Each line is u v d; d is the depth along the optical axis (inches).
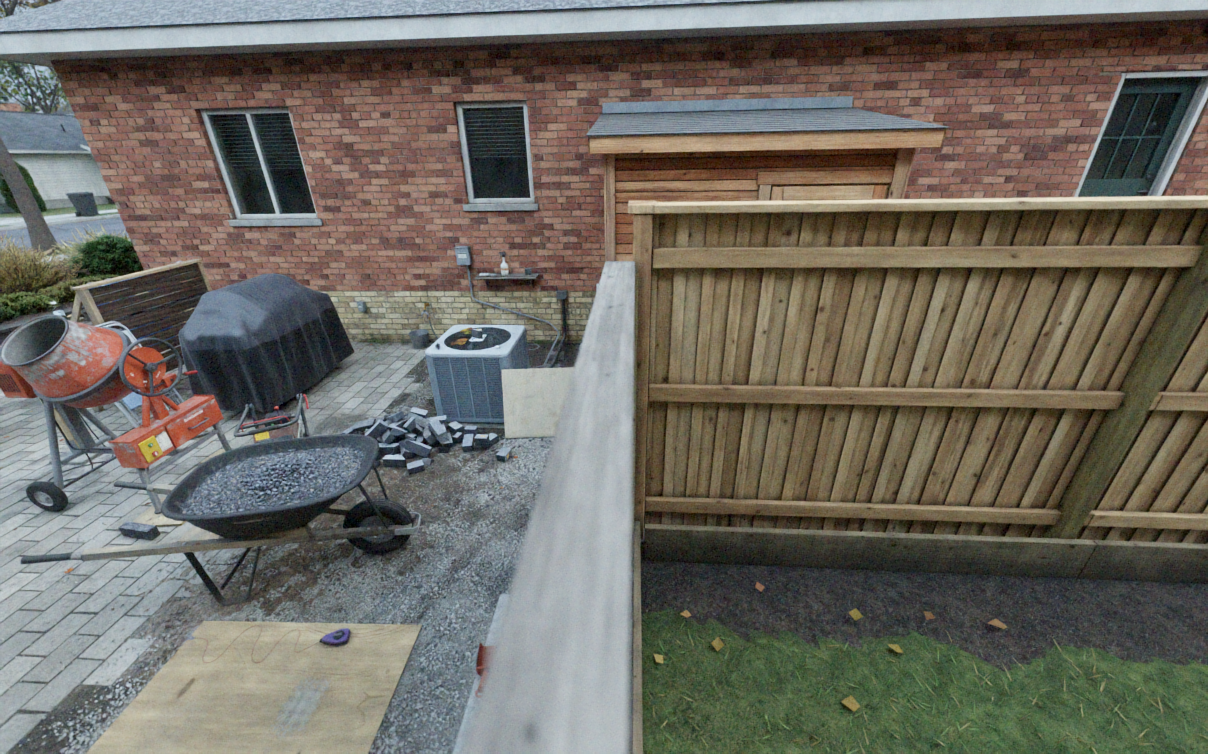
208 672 87.54
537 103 193.45
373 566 109.88
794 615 99.31
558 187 207.19
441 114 197.64
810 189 142.11
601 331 50.95
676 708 82.20
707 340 92.87
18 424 173.57
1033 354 89.62
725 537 108.33
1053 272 83.42
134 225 228.00
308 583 105.71
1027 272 83.70
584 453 30.06
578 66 186.79
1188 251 78.47
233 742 76.89
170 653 91.15
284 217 223.98
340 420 172.06
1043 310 86.45
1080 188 194.37
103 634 95.45
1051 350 89.65
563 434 32.16
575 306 230.76
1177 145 186.44
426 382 199.80
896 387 94.53
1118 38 171.79
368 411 178.04
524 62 187.43
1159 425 94.90
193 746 76.46
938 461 101.44
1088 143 186.68
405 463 144.31
